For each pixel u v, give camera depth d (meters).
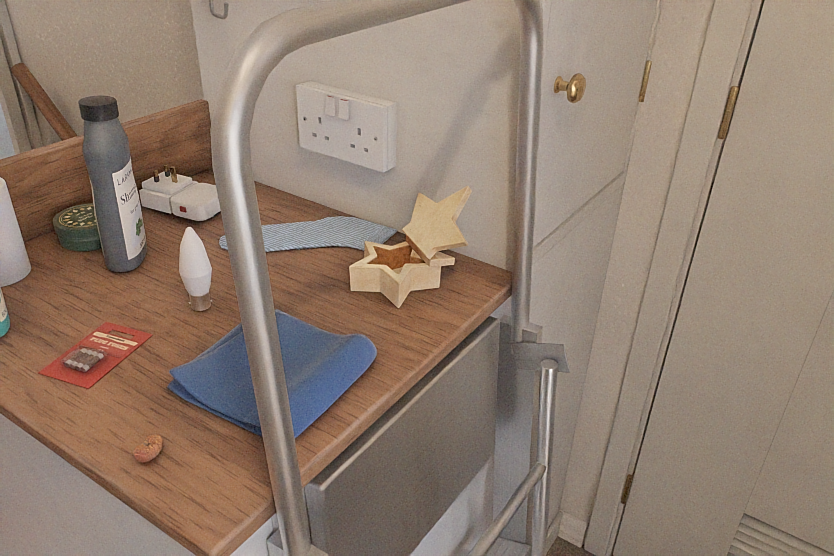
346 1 0.483
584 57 0.887
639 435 1.436
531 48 0.730
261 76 0.429
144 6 1.740
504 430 0.995
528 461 0.994
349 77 0.930
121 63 1.890
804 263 1.116
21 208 0.914
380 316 0.815
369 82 0.915
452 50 0.826
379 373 0.728
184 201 0.983
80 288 0.845
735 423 1.305
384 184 0.975
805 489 1.282
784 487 1.304
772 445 1.282
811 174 1.056
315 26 0.457
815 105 1.015
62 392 0.689
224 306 0.823
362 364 0.716
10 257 0.835
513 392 0.954
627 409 1.408
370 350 0.729
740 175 1.114
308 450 0.634
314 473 0.629
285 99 1.014
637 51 1.052
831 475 1.242
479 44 0.803
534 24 0.715
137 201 0.874
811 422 1.221
